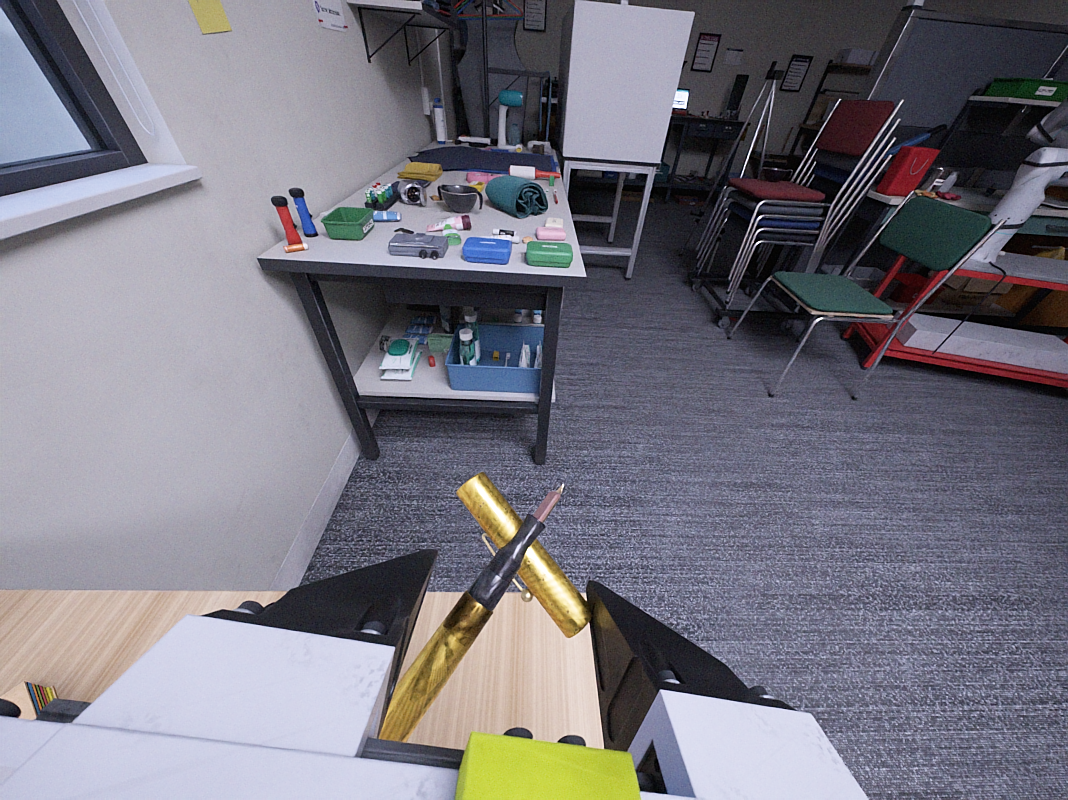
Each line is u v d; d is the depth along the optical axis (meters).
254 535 0.867
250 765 0.056
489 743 0.058
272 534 0.930
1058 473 1.560
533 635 0.303
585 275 0.864
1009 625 1.080
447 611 0.312
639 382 1.838
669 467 1.442
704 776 0.073
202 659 0.068
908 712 0.909
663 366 1.957
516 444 1.477
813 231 1.970
